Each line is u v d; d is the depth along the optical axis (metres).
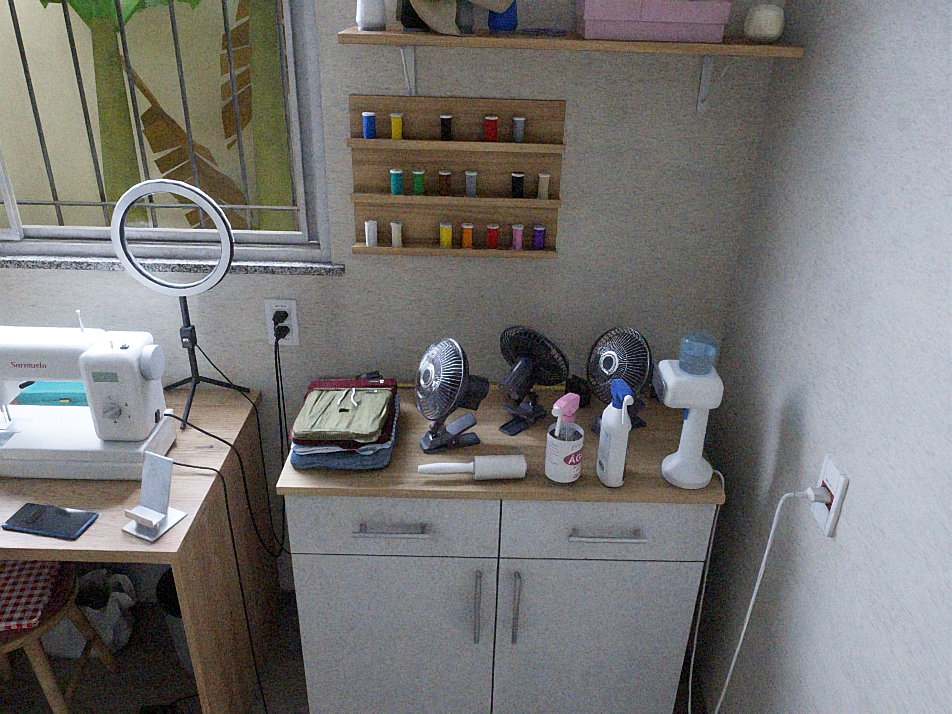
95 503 1.504
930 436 1.007
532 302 1.824
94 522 1.453
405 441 1.661
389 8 1.531
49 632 2.035
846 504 1.229
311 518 1.555
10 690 1.989
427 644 1.719
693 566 1.614
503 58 1.574
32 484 1.552
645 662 1.746
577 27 1.500
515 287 1.807
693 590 1.646
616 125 1.636
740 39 1.486
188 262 1.761
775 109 1.564
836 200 1.288
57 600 1.696
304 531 1.570
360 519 1.556
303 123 1.695
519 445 1.660
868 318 1.174
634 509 1.545
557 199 1.645
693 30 1.368
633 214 1.726
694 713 1.989
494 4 1.375
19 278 1.794
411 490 1.510
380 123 1.623
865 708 1.152
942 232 0.991
